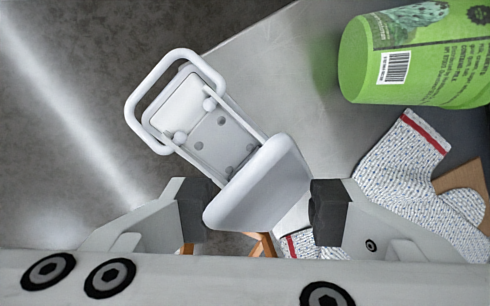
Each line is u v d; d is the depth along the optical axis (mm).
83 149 1131
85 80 1050
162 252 81
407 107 290
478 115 302
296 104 277
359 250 77
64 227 1230
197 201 82
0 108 1049
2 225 1196
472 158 318
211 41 1055
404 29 193
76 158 1140
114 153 1150
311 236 323
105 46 1021
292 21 252
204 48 1061
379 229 69
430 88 206
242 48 255
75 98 1067
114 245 62
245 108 272
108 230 67
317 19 254
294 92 273
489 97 207
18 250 52
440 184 320
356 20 215
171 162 1189
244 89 266
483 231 350
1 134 1079
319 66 267
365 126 292
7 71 1012
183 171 1208
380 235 69
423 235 61
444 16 191
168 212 80
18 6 953
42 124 1084
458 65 192
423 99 218
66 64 1026
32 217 1200
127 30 1013
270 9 1042
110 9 986
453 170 317
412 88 208
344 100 280
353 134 293
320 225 83
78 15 981
